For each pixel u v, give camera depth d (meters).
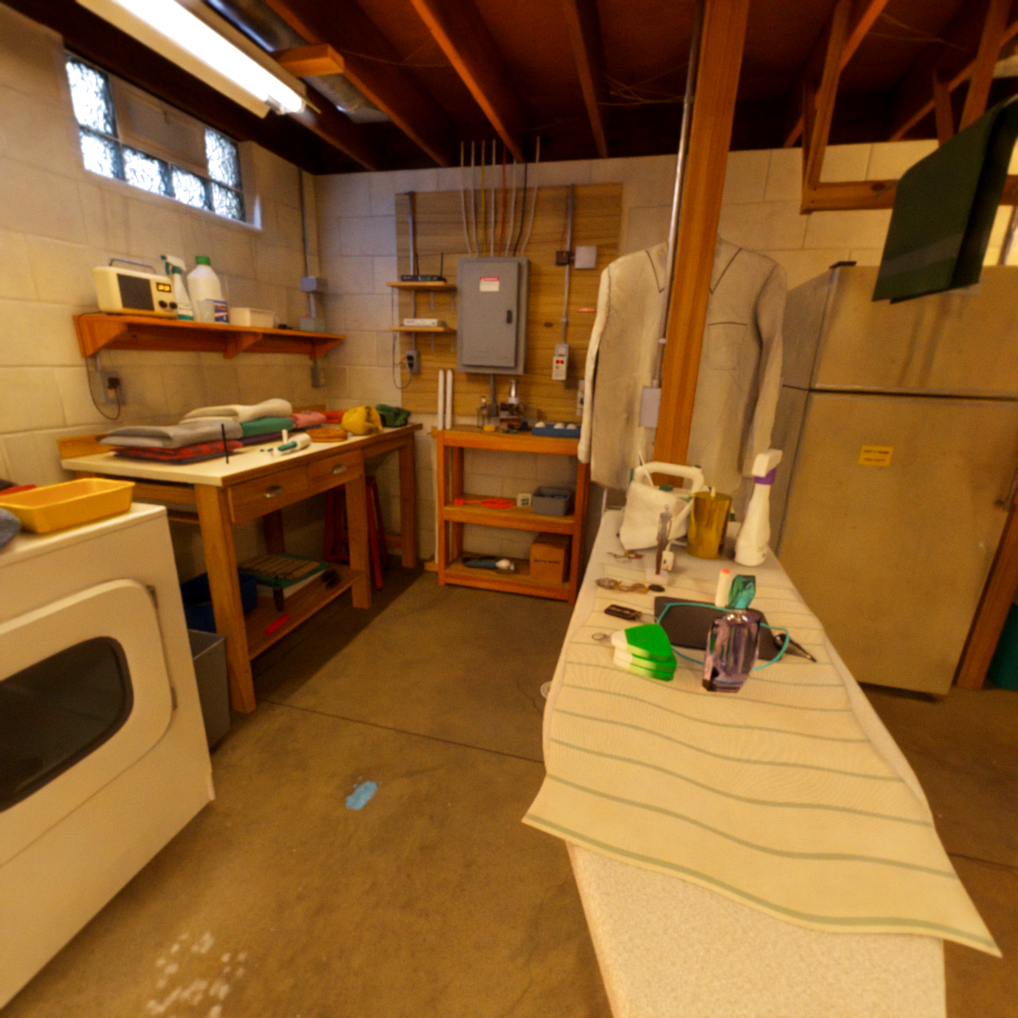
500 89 2.082
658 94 2.311
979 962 1.157
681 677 0.644
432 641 2.376
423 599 2.780
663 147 2.474
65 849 1.074
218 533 1.660
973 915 0.373
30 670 0.953
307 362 2.939
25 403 1.624
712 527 1.018
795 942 0.353
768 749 0.528
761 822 0.443
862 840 0.429
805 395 1.932
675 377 1.369
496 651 2.313
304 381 2.932
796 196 2.299
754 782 0.486
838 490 1.925
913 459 1.835
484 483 3.073
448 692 2.020
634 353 1.563
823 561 2.010
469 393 2.921
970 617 1.932
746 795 0.471
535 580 2.826
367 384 3.087
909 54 1.957
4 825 0.928
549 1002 1.058
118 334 1.708
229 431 1.849
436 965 1.116
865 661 2.077
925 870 0.405
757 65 2.062
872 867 0.406
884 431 1.833
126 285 1.730
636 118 2.469
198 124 2.181
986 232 1.071
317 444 2.161
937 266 1.149
